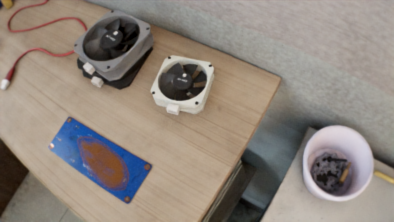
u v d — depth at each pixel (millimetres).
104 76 340
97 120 341
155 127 329
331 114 345
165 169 303
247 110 328
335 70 283
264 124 470
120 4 416
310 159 348
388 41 211
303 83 332
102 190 297
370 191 316
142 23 352
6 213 1127
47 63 399
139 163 308
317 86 321
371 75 254
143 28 347
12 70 394
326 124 368
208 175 295
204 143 313
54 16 454
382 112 282
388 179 314
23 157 324
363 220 299
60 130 337
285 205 326
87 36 359
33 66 400
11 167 1115
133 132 328
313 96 340
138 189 294
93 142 323
